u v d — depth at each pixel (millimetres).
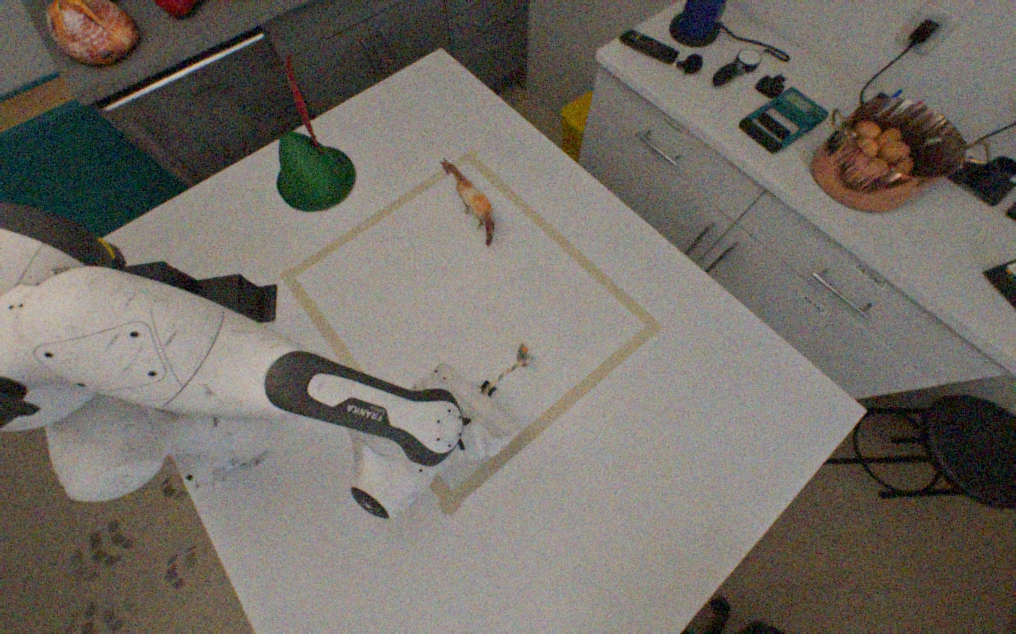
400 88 1266
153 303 316
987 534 1421
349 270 1019
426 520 798
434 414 468
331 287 1002
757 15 1169
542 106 2261
